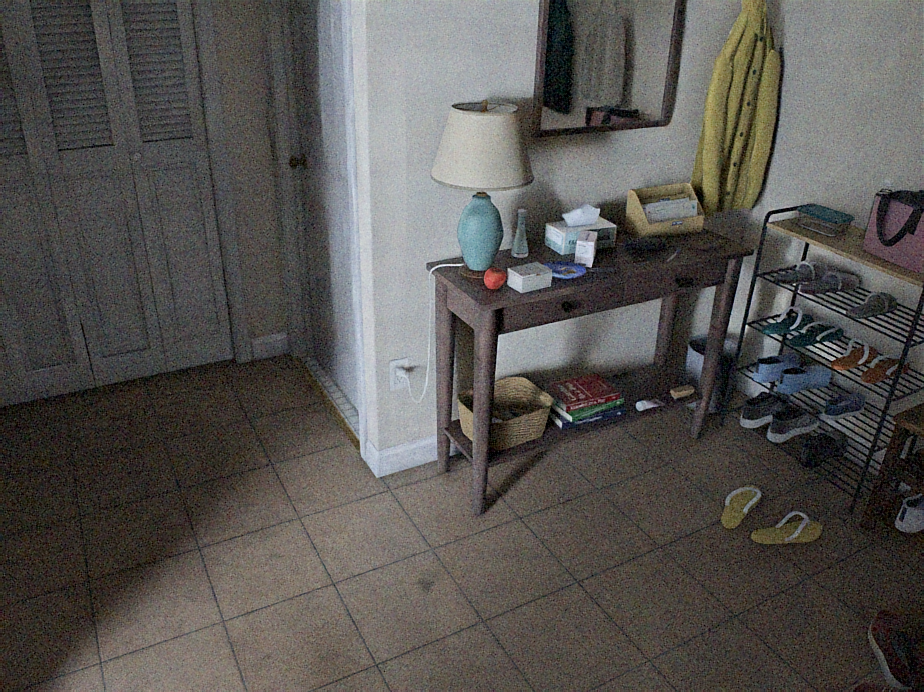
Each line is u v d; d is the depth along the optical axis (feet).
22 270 9.238
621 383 9.591
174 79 9.186
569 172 8.319
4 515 7.990
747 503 8.462
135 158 9.229
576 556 7.721
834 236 8.231
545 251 8.182
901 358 7.440
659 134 8.712
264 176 10.159
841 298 9.041
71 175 9.069
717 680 6.383
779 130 9.326
